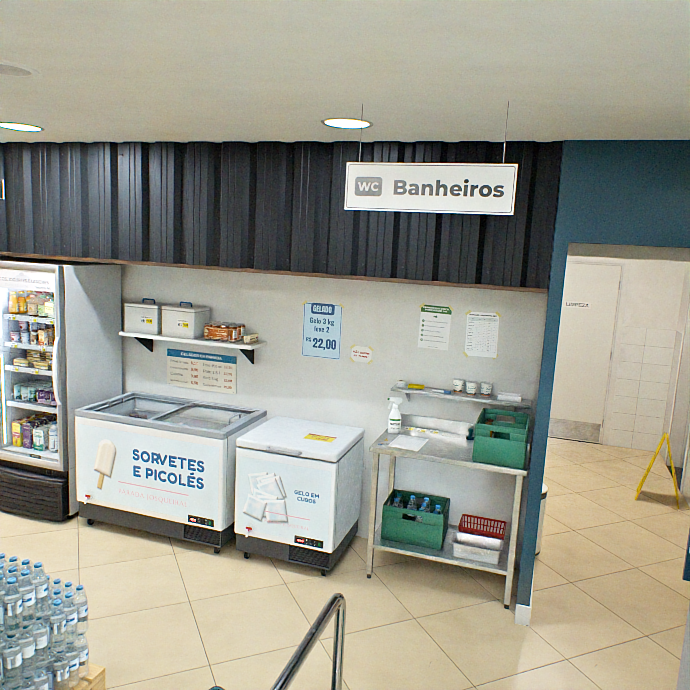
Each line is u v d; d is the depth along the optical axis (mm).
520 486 3635
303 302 4489
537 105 2482
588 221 3214
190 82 2401
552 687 3105
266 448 3916
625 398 7035
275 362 4629
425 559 4317
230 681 3030
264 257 3838
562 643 3461
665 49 1747
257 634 3402
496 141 3338
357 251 3682
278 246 3812
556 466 6355
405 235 3581
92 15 1711
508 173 2471
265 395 4694
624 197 3146
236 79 2320
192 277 4753
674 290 6728
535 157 3288
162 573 3965
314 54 1962
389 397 4163
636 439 7058
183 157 3963
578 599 3913
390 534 4042
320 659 3224
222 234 3907
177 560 4133
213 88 2478
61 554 4133
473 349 4149
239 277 4627
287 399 4640
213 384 4813
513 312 4036
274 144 3715
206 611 3586
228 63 2113
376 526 4540
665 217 3100
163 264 4088
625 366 6989
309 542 3944
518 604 3609
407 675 3138
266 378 4671
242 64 2116
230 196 3852
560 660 3315
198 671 3088
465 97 2413
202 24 1738
